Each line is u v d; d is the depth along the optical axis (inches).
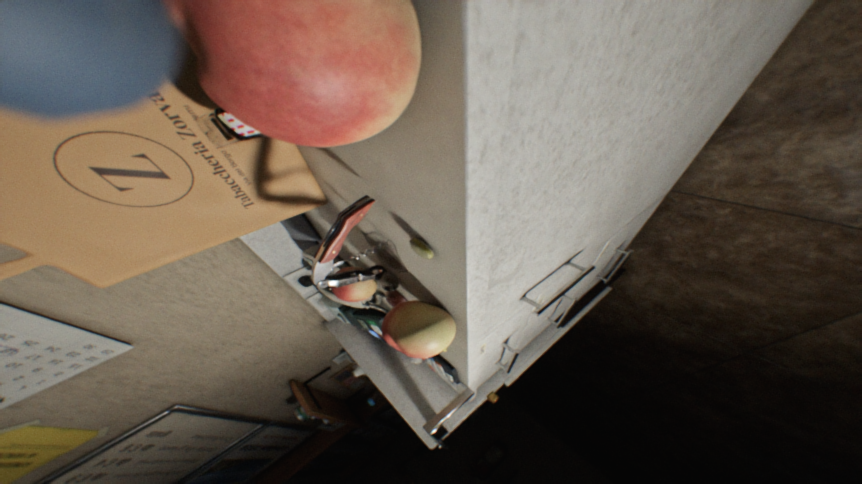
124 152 8.74
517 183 7.84
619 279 44.04
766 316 32.50
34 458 26.06
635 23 6.60
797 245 26.43
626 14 6.18
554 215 11.36
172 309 25.45
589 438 103.04
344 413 53.91
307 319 37.90
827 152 21.58
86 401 25.81
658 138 13.78
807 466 42.58
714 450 55.91
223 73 3.04
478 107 4.47
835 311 27.72
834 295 26.96
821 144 21.52
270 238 26.30
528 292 17.01
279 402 46.52
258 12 2.52
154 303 24.14
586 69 6.52
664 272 37.84
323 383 51.89
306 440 63.64
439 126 5.00
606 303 49.67
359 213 8.83
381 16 2.93
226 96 3.37
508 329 20.38
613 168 12.32
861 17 17.24
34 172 7.88
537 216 10.29
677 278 37.10
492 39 3.86
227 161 10.57
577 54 5.98
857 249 23.87
